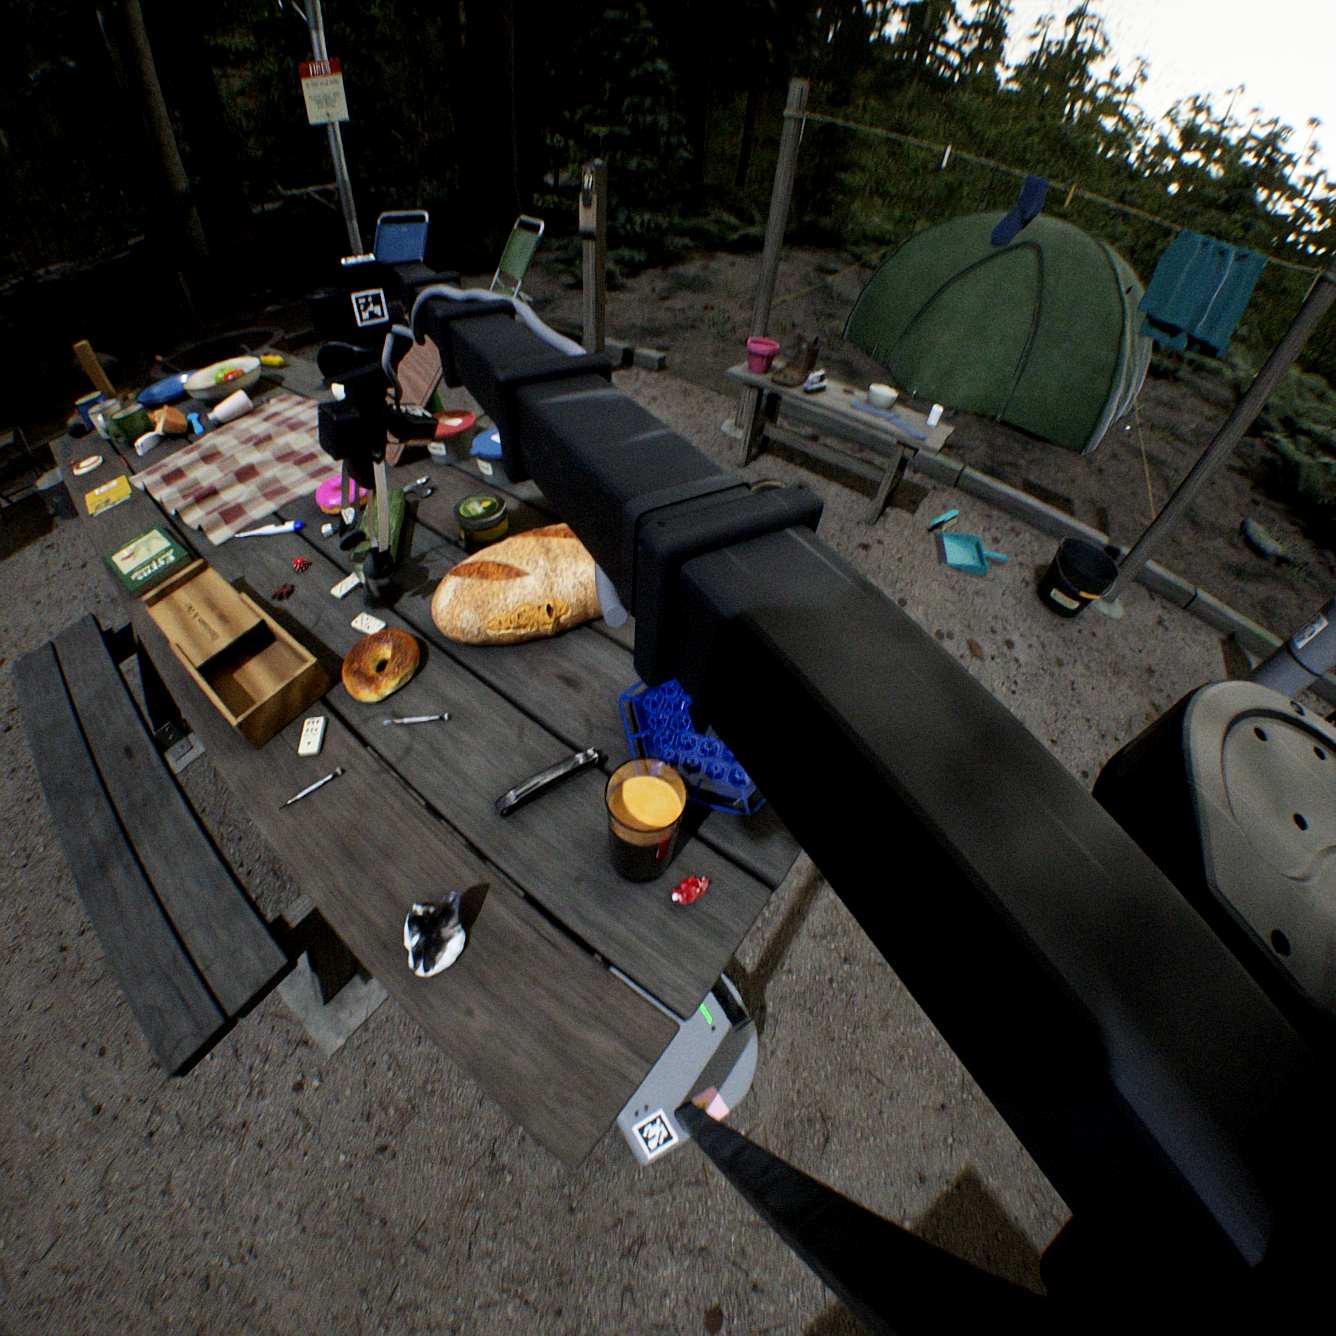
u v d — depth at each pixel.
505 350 0.242
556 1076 0.375
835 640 0.119
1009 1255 0.716
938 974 0.097
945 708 0.108
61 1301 0.477
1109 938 0.077
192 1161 0.716
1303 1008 0.067
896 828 0.095
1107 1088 0.064
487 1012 0.401
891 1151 0.861
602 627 0.693
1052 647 1.851
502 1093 0.362
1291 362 1.139
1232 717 0.116
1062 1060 0.072
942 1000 0.098
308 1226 0.692
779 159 1.741
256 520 0.807
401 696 0.600
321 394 1.164
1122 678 1.779
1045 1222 0.749
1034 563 2.209
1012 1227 0.750
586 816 0.525
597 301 2.742
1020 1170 0.821
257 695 0.576
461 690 0.612
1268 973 0.073
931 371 3.274
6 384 2.475
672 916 0.468
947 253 3.242
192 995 0.596
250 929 0.671
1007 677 1.726
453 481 0.903
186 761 1.279
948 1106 0.914
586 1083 0.373
